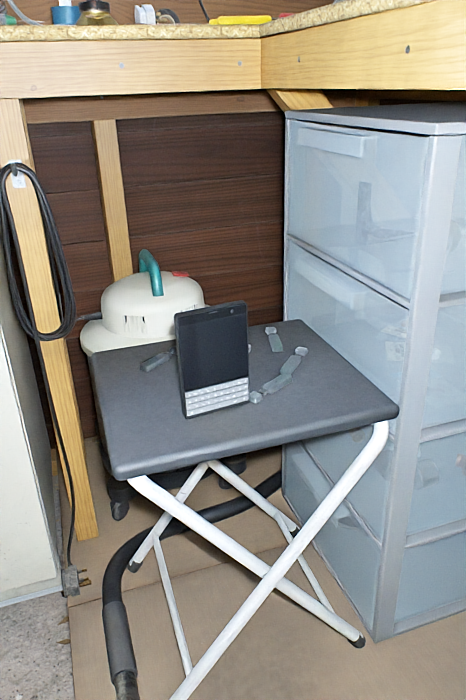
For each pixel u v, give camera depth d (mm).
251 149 1364
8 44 736
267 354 827
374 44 567
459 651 895
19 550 1000
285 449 1177
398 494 776
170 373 785
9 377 863
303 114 837
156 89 817
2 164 811
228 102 1226
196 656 901
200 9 1134
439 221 612
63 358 963
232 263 1470
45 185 1247
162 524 1032
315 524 722
